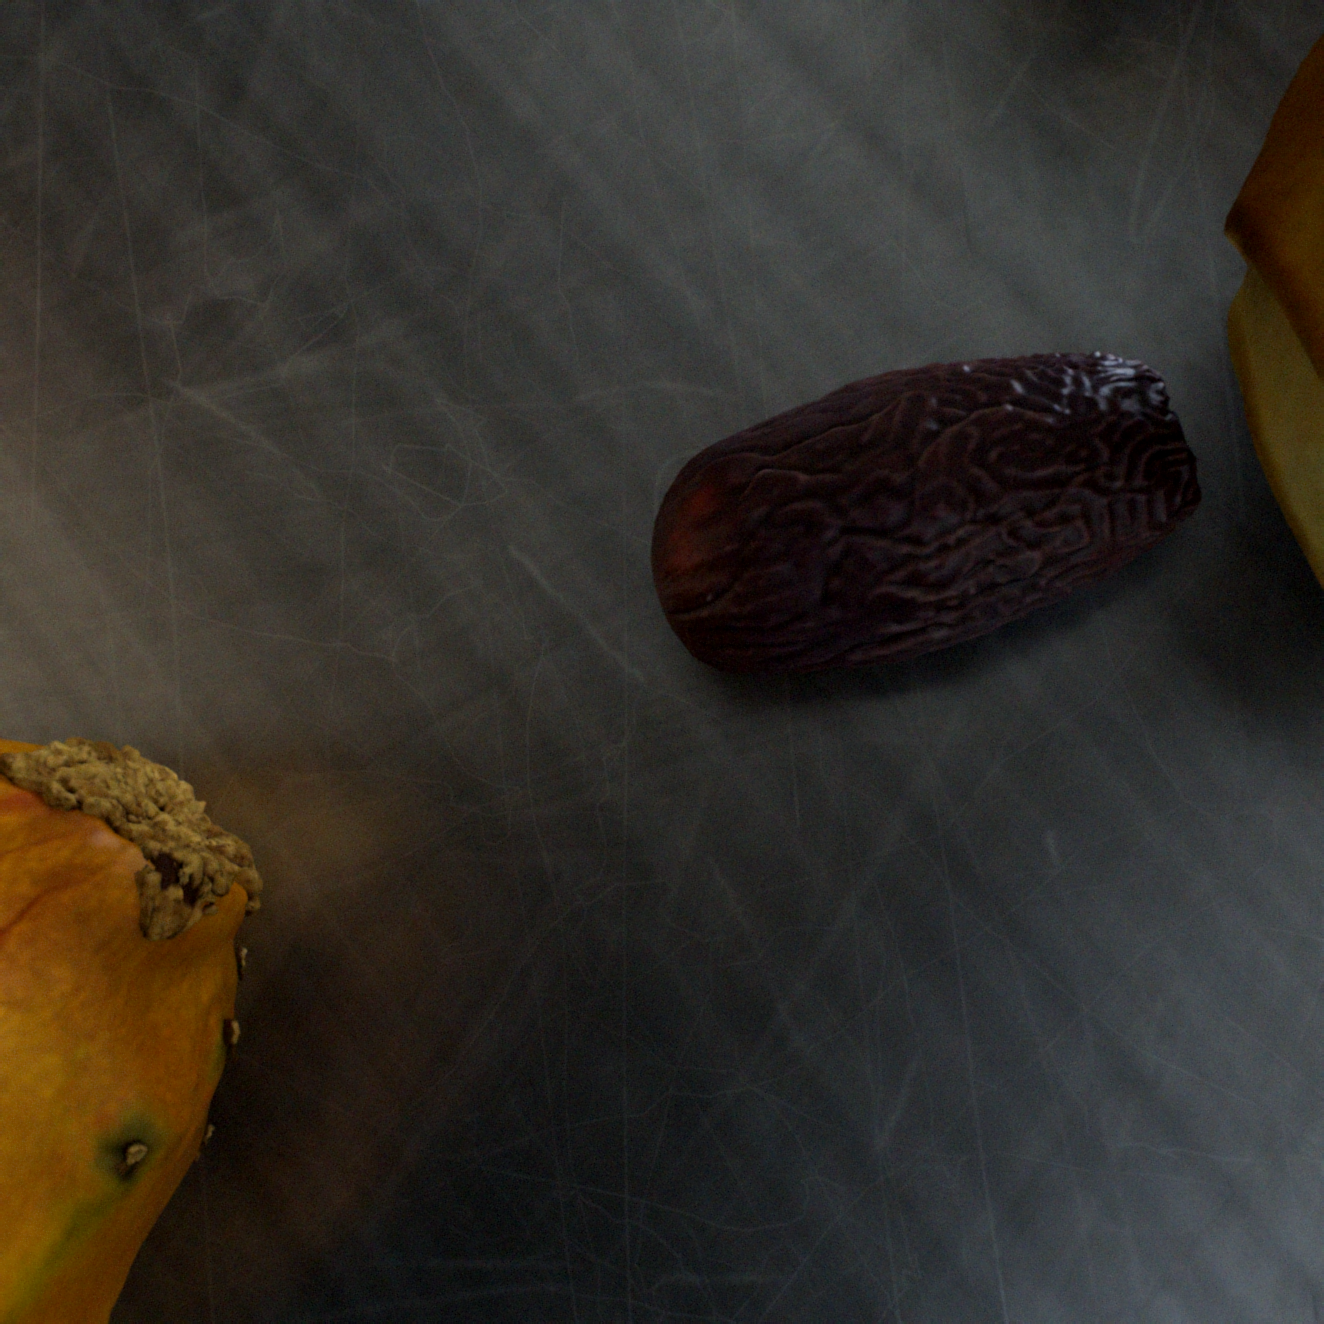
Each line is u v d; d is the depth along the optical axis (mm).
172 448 186
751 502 147
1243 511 160
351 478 181
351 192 185
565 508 175
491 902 172
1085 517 144
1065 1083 157
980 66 171
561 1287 165
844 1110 162
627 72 180
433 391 180
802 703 167
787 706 168
